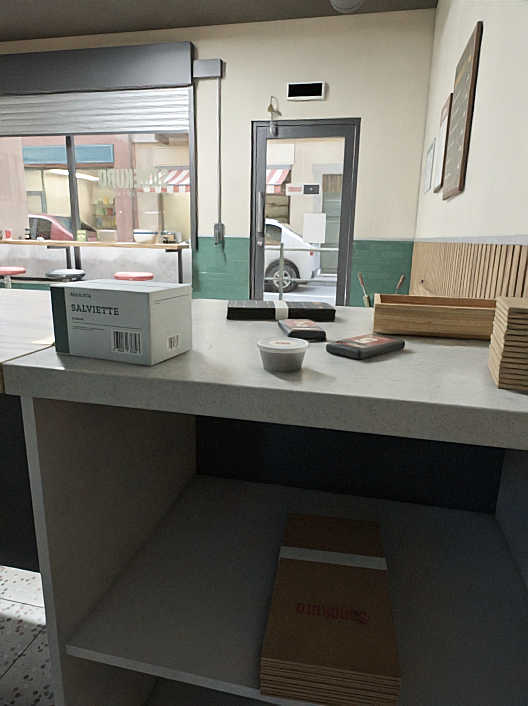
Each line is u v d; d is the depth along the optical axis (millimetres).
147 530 949
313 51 4025
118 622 743
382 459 1090
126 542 865
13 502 1336
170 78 4238
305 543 846
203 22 4101
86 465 719
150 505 954
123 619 749
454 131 2145
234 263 4609
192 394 511
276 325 839
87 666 765
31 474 620
